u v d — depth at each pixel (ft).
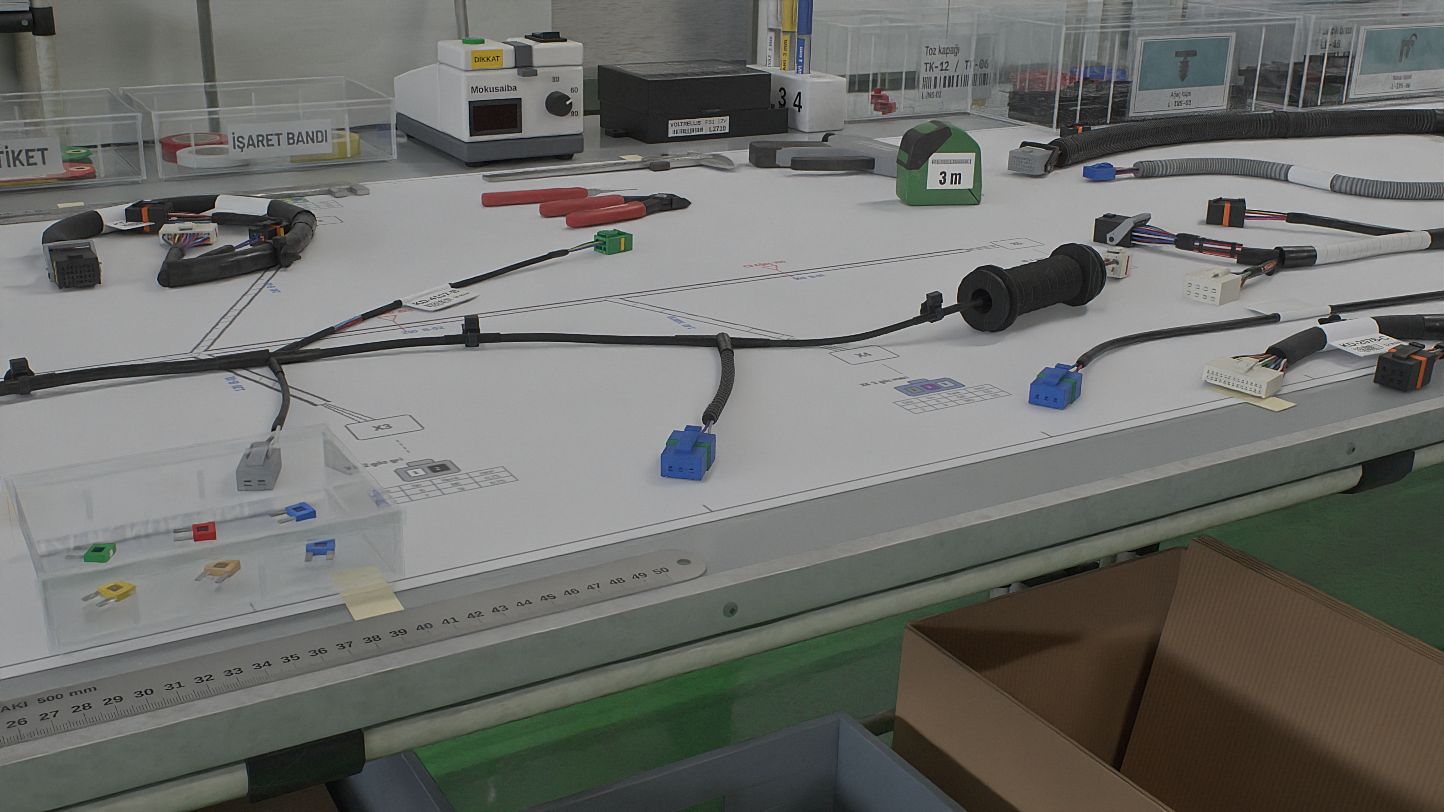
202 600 1.878
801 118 5.167
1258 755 5.233
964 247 3.684
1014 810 4.644
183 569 1.957
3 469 2.251
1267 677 5.217
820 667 7.691
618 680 1.959
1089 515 2.278
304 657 1.749
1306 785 5.067
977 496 2.251
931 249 3.657
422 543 2.048
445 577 1.954
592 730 7.088
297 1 9.147
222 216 3.608
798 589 2.022
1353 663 4.941
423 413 2.517
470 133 4.395
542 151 4.534
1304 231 3.940
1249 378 2.684
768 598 2.000
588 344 2.889
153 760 1.621
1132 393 2.699
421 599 1.900
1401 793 4.776
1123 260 3.393
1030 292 3.019
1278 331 3.083
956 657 5.205
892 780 4.754
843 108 5.200
